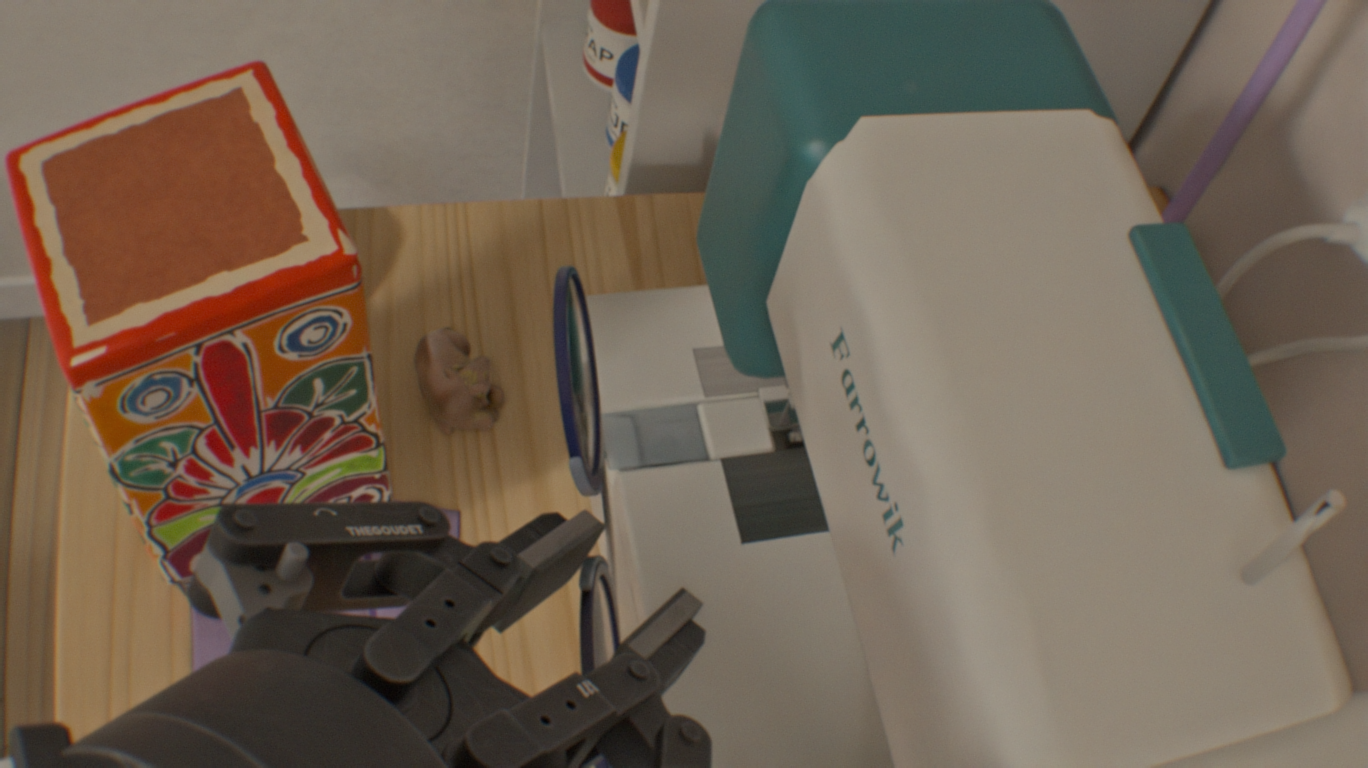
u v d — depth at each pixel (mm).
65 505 603
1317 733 311
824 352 399
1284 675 317
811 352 410
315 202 433
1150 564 328
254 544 272
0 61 1141
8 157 428
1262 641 321
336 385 473
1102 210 388
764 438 581
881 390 360
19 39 1124
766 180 419
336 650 261
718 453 575
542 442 661
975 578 324
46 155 430
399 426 653
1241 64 728
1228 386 354
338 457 511
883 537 367
